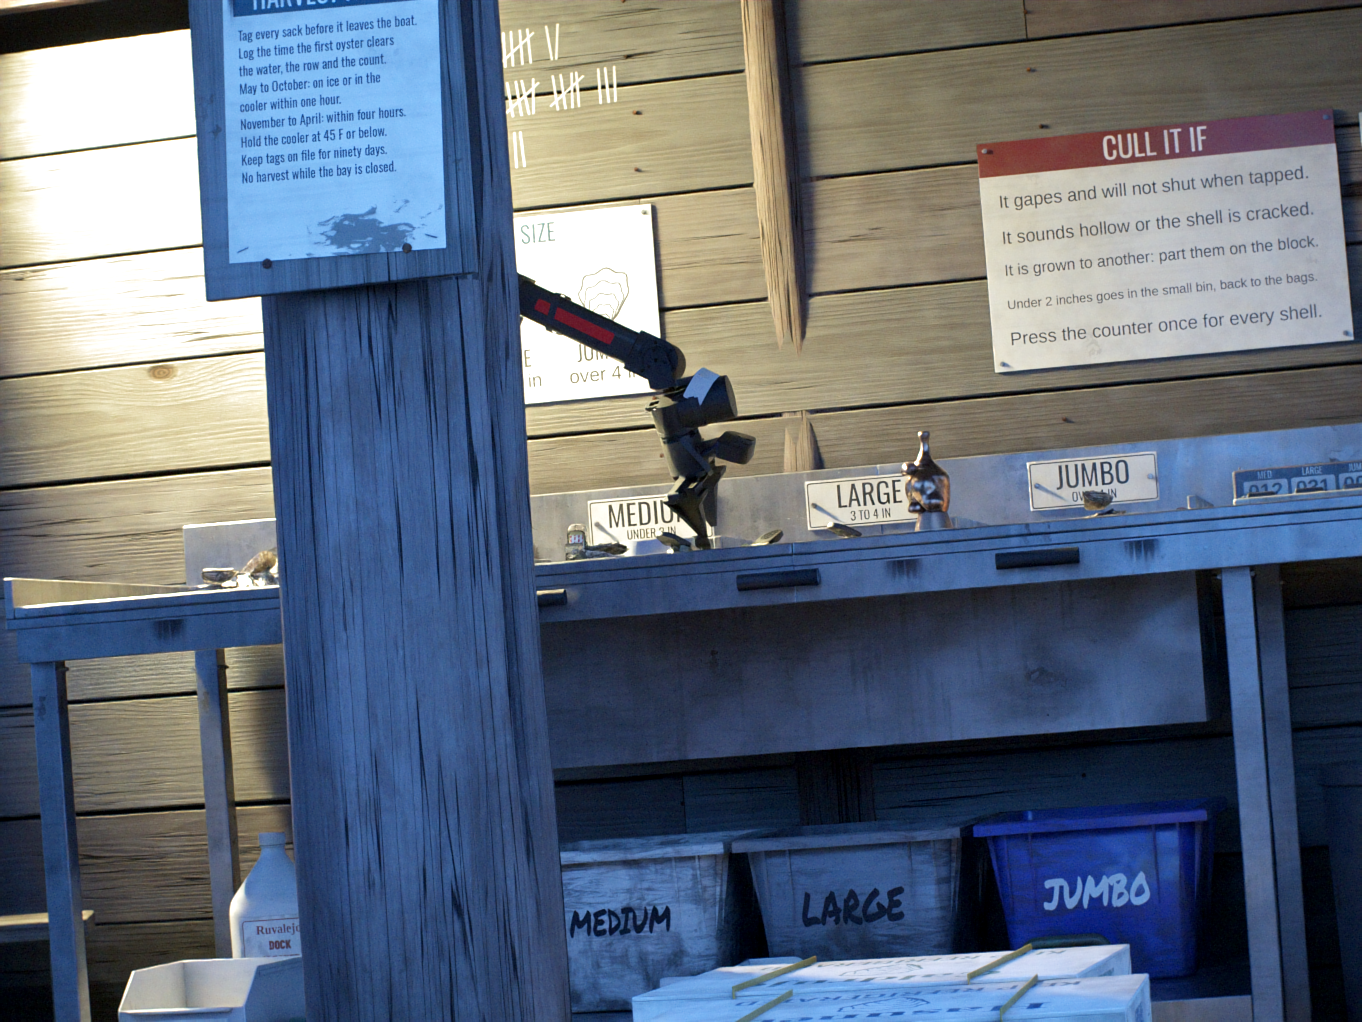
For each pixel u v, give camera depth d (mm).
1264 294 5421
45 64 5907
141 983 5151
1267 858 4642
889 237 5563
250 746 5777
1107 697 5106
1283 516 4625
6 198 5914
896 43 5571
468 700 3358
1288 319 5411
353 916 3330
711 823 5594
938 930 5059
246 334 5805
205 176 3377
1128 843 4992
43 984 5847
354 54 3346
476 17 3431
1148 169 5470
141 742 5821
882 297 5562
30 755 5867
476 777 3354
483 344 3398
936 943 5060
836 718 5197
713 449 4952
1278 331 5414
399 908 3322
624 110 5670
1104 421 5474
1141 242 5468
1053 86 5511
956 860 5118
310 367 3370
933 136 5552
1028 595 5139
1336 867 4788
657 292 5646
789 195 5596
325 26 3353
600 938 5172
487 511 3381
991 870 5705
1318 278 5403
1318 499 4615
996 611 5149
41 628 5026
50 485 6107
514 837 3365
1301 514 4619
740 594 4792
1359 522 4603
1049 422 5494
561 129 5693
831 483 5515
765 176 5605
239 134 3369
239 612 4957
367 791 3330
